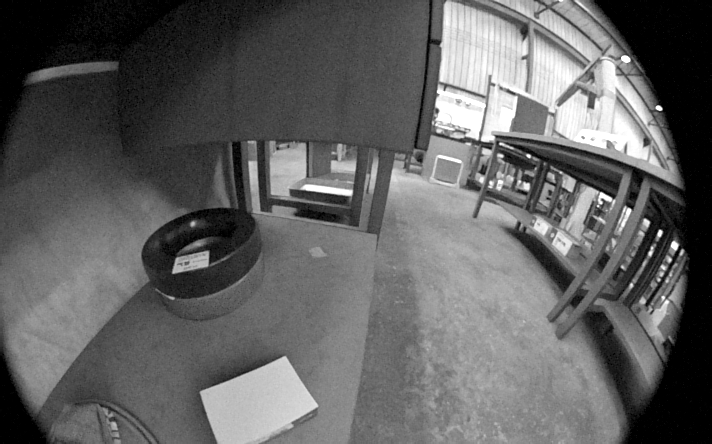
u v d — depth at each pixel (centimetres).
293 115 17.3
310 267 54.1
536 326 54.6
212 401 17.8
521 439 21.7
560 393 27.7
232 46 13.5
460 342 53.2
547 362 39.6
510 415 29.1
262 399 19.8
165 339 28.6
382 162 59.6
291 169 241.9
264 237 65.1
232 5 10.3
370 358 49.6
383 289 74.0
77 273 20.6
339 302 44.3
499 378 40.0
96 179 23.2
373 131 16.7
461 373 43.8
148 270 27.3
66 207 16.6
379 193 65.1
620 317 24.4
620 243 23.4
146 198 39.8
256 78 15.5
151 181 40.2
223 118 18.4
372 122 16.3
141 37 11.1
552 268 93.7
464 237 119.0
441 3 8.3
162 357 25.3
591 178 57.8
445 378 43.1
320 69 14.4
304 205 96.8
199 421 18.4
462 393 38.5
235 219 45.0
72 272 19.2
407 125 15.7
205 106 17.8
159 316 32.6
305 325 38.1
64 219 16.5
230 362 28.7
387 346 53.1
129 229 35.8
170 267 28.1
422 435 30.4
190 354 27.8
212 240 50.5
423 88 14.0
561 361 37.7
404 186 215.0
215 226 48.7
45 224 11.6
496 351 48.4
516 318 59.8
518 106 82.6
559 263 100.6
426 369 46.1
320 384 27.9
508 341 51.0
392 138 16.7
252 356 30.6
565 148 50.1
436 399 38.2
